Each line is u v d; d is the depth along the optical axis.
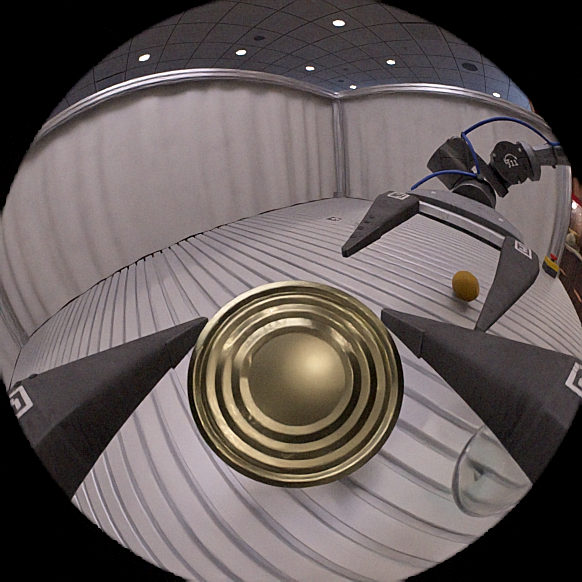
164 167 0.488
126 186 0.430
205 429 0.061
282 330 0.087
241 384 0.074
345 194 1.088
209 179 0.625
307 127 0.785
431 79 1.743
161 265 0.477
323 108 0.766
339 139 0.877
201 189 0.613
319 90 0.634
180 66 1.369
